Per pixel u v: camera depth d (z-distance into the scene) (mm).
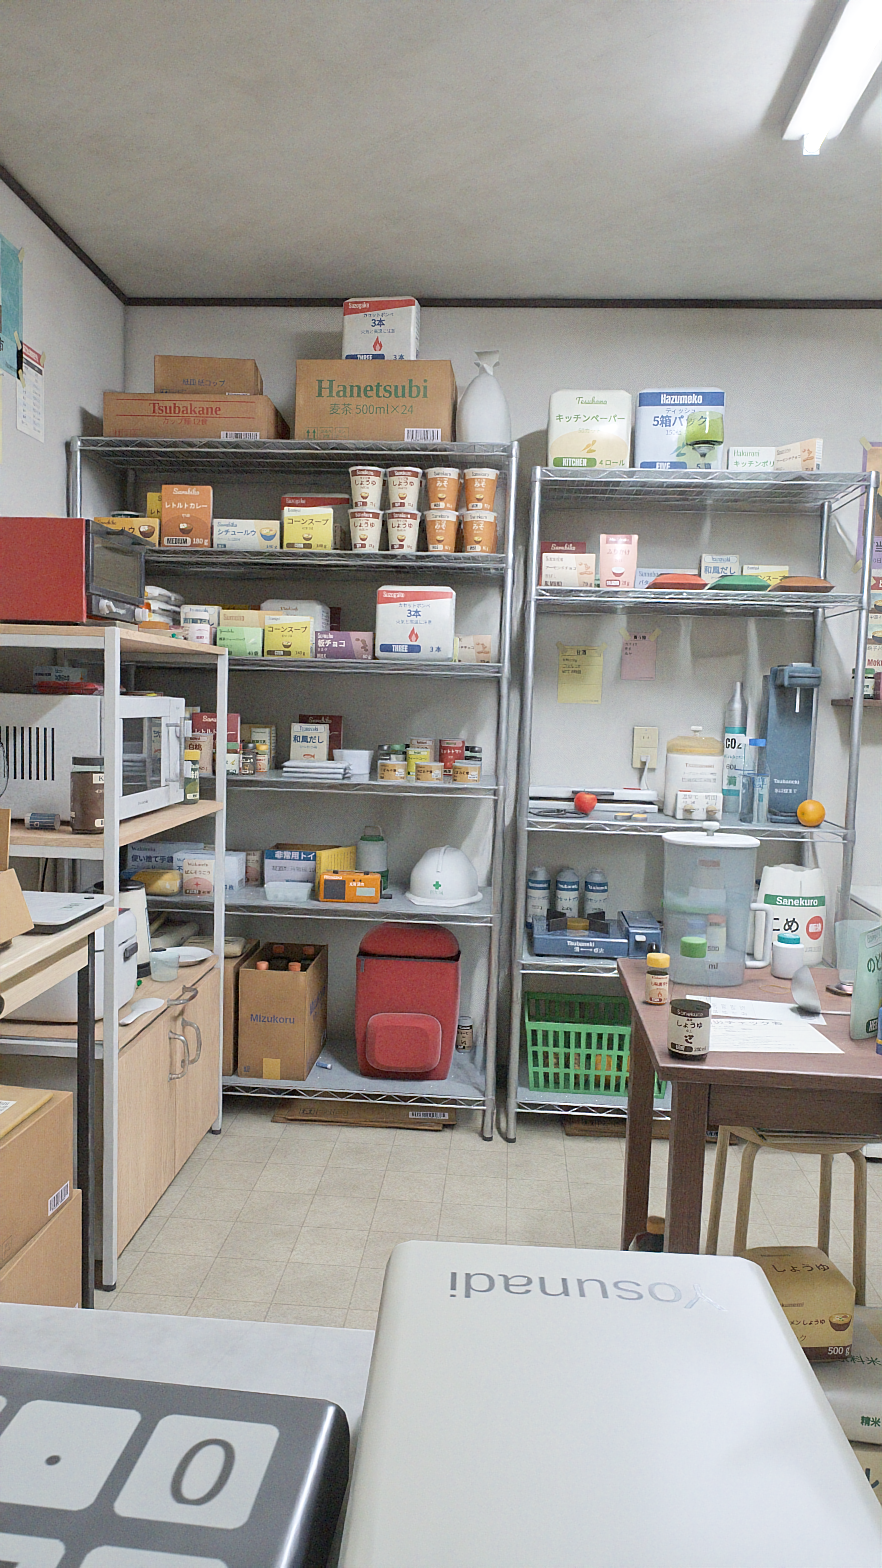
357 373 2771
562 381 3084
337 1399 129
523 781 2757
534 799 3058
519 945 2795
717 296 3001
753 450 2840
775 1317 115
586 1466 91
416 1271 122
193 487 2788
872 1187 2643
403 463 2967
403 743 3148
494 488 2727
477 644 2993
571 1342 109
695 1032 1443
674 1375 104
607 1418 98
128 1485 100
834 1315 1573
